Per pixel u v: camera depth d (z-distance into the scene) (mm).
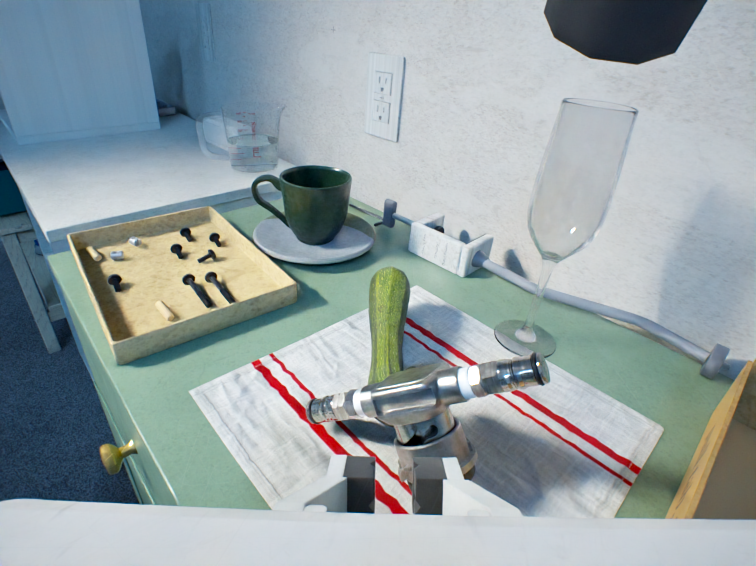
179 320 404
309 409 299
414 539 86
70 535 86
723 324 394
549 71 440
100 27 829
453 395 247
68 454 1078
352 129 689
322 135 751
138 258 496
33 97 805
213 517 93
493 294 482
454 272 513
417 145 601
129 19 855
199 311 418
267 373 356
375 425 317
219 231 568
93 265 478
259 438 301
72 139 873
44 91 812
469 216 573
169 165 765
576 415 336
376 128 643
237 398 331
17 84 781
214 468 280
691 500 215
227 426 308
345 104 683
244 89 897
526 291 491
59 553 81
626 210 427
